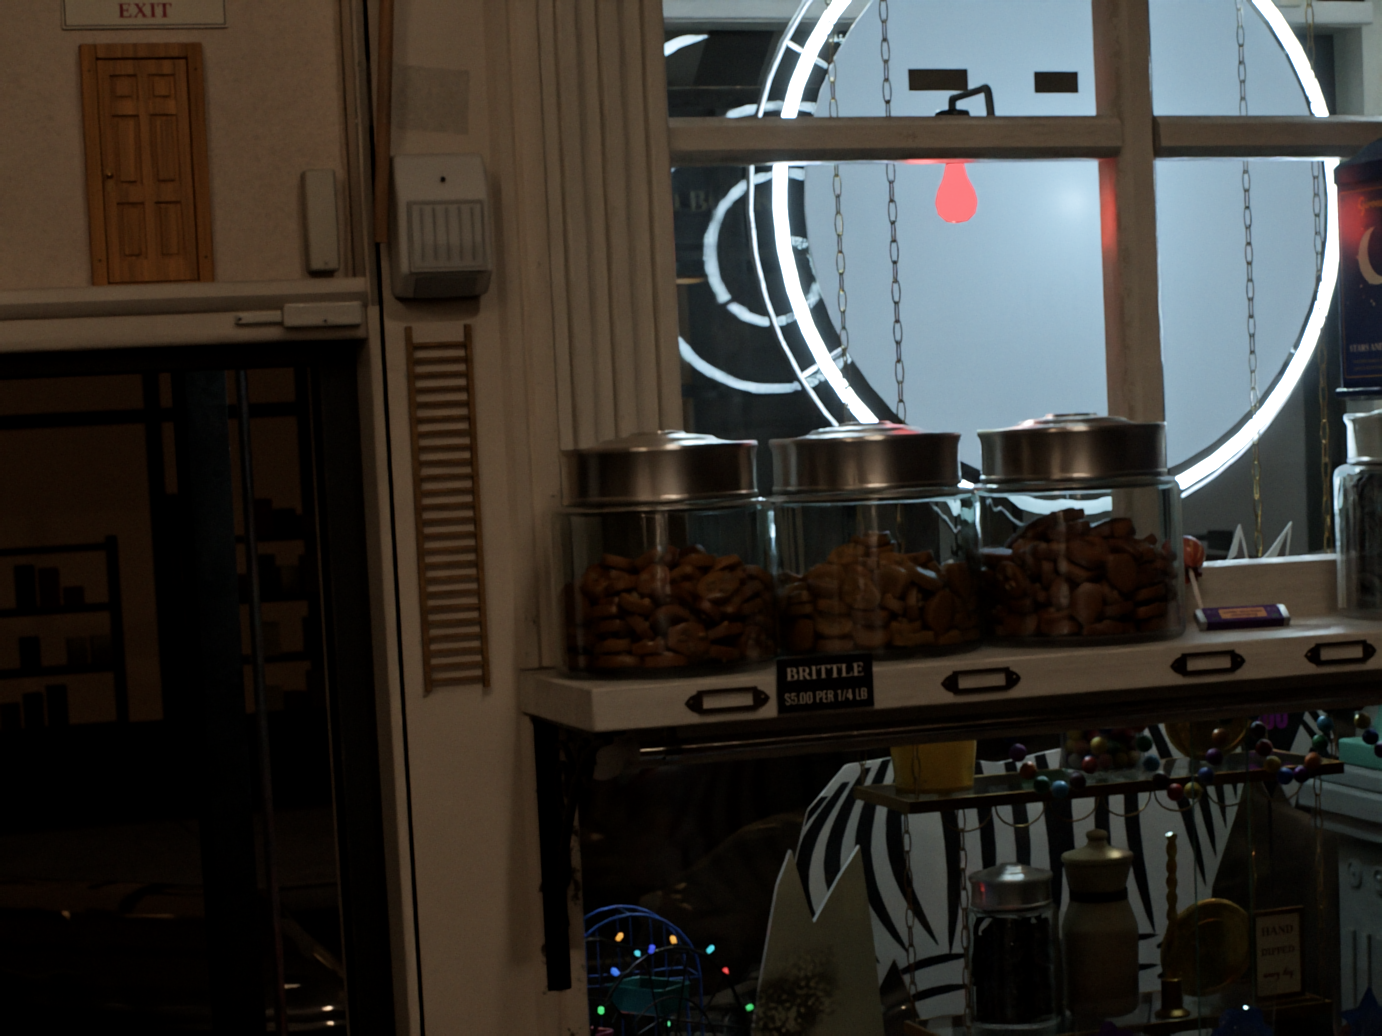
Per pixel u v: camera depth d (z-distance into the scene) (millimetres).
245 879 3049
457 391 2120
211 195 2094
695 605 2011
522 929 2168
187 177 2078
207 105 2088
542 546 2145
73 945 5857
